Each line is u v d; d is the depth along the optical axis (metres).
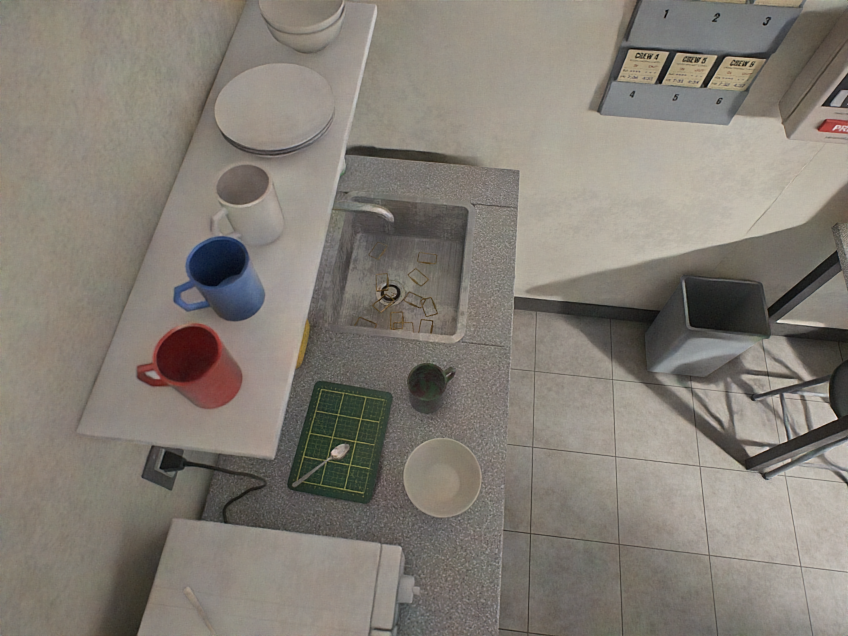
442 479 1.141
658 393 2.175
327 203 0.887
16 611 0.655
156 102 0.836
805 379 2.200
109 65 0.720
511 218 1.440
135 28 0.766
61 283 0.673
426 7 1.205
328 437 1.183
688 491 2.011
